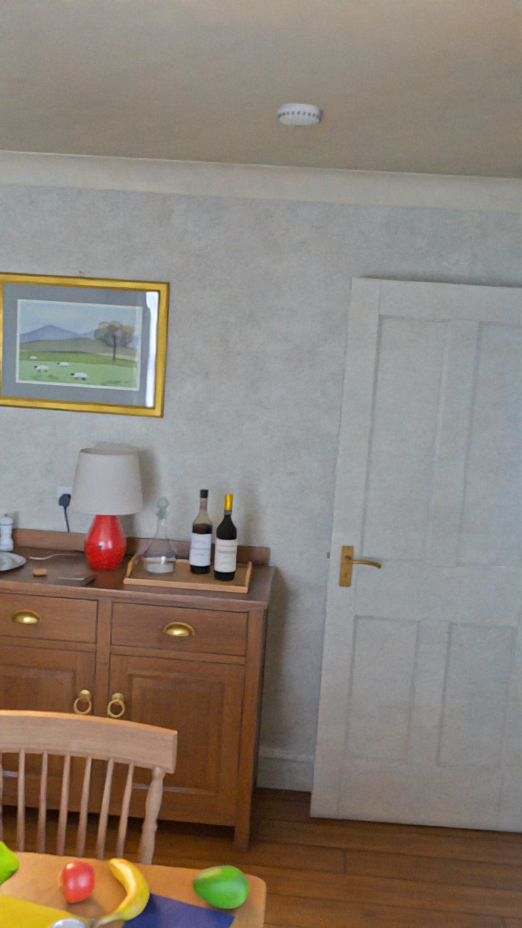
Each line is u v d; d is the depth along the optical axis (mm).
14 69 2094
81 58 1972
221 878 1540
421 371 3035
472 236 3153
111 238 3234
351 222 3173
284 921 2684
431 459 3076
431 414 3054
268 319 3239
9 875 1609
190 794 3014
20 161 3176
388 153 2750
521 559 3116
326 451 3292
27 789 3049
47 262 3261
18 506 3396
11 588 2930
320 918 2709
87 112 2472
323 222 3179
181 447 3325
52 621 2959
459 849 3131
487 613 3139
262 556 3321
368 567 3127
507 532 3105
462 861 3059
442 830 3247
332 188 3145
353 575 3133
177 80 2097
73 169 3183
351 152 2771
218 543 3036
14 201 3238
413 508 3102
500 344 3015
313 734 3448
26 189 3229
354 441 3066
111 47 1880
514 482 3079
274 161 2993
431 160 2812
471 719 3205
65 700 3001
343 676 3186
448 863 3042
